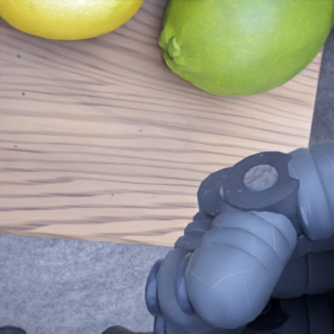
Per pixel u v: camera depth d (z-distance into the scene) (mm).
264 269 109
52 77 306
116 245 1187
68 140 312
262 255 109
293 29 282
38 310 1139
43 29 269
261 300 109
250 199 114
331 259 145
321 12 289
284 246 112
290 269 145
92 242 1168
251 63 285
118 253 1190
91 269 1172
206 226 128
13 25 272
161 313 126
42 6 259
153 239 334
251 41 280
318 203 113
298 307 155
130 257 1200
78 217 317
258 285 108
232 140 348
